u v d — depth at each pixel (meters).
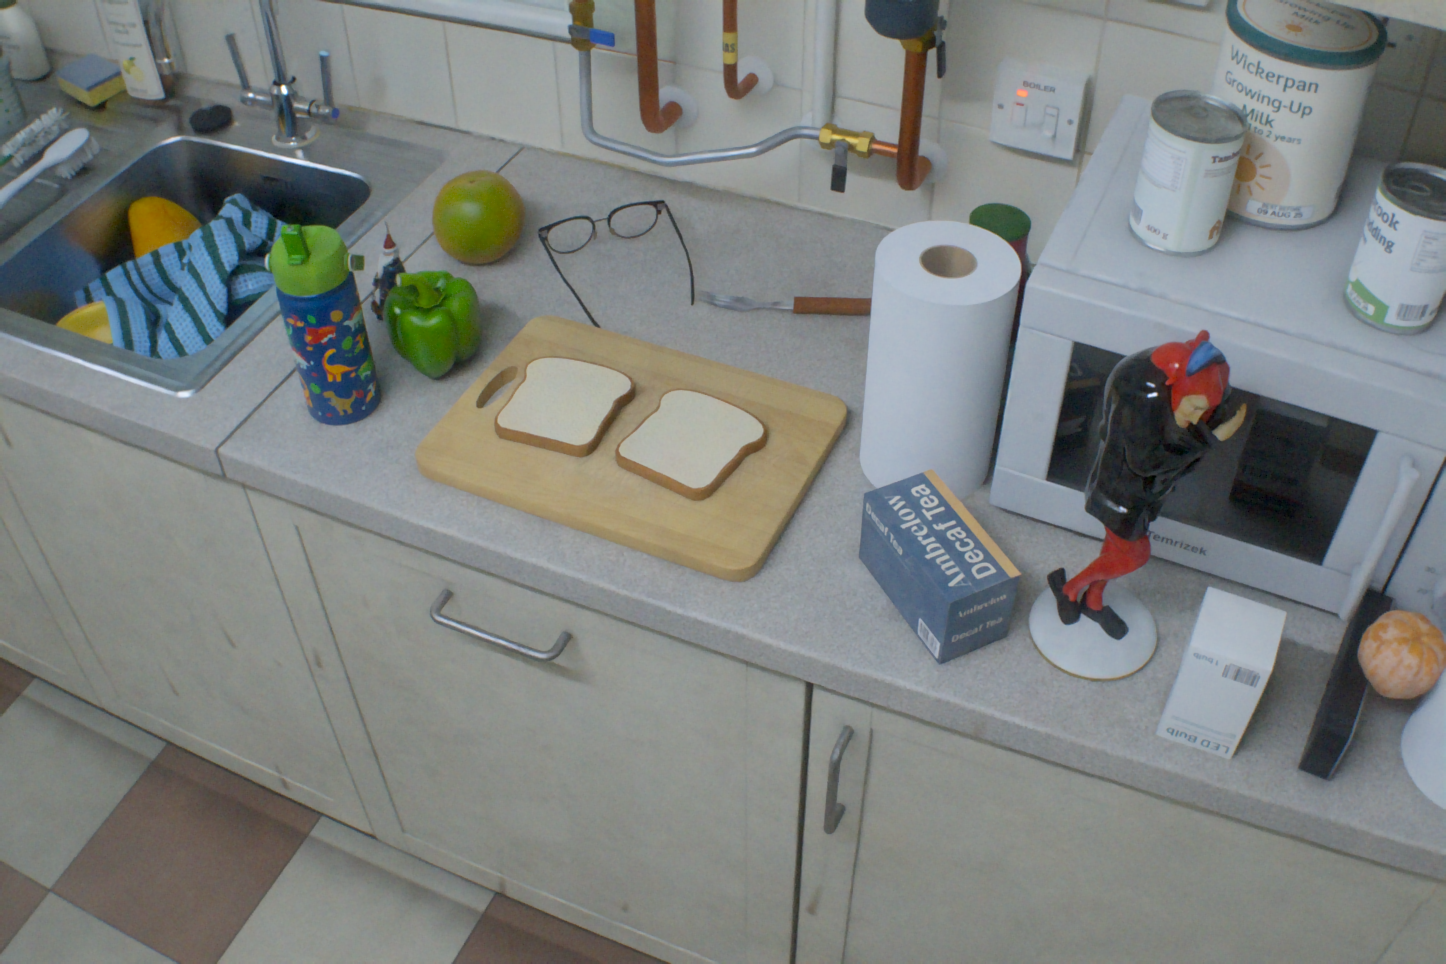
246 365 1.366
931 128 1.434
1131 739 1.051
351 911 1.891
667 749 1.340
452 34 1.597
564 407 1.276
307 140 1.672
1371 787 1.015
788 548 1.194
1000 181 1.443
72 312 1.593
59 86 1.807
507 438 1.260
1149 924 1.221
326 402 1.279
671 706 1.284
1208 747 1.038
